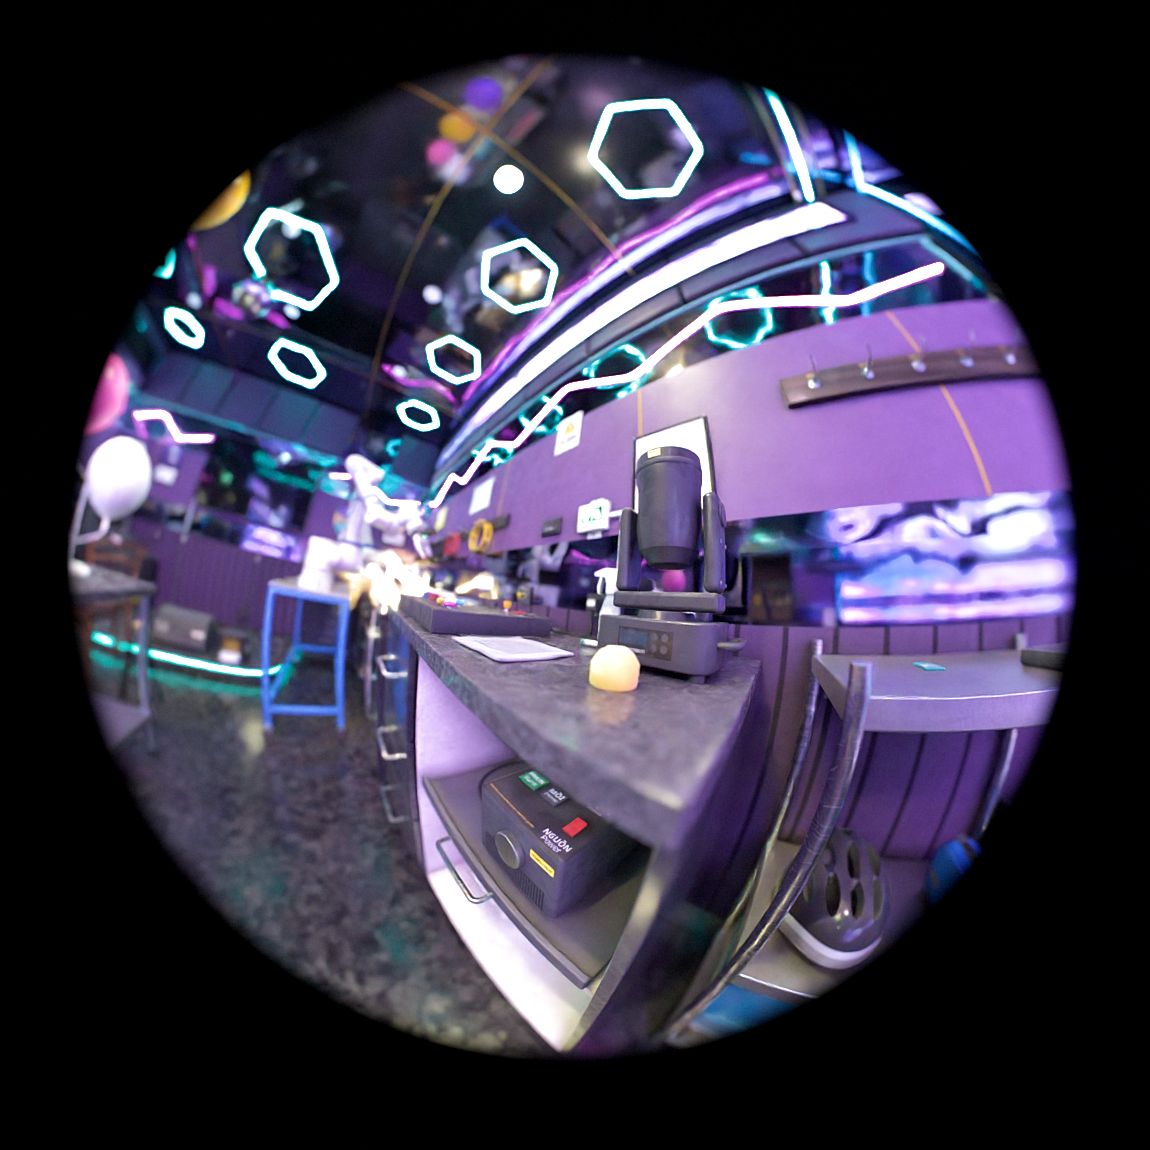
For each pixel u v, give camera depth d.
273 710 0.660
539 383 1.440
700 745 0.136
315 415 1.958
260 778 0.392
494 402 1.976
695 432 0.664
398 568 1.764
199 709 0.419
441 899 0.277
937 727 0.067
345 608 1.044
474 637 0.446
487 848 0.259
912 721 0.087
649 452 0.423
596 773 0.116
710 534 0.354
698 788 0.093
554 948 0.105
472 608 0.614
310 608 1.754
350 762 0.775
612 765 0.117
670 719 0.182
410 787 0.404
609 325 1.066
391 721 0.574
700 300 0.706
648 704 0.218
